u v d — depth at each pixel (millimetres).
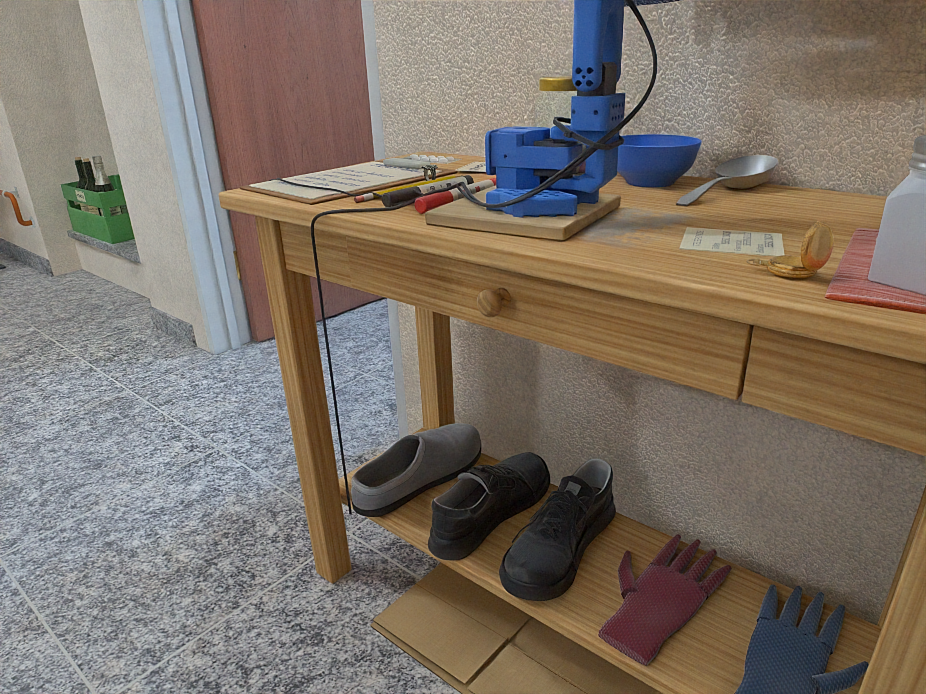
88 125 2716
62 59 2578
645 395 997
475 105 1017
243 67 1740
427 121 1093
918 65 640
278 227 836
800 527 902
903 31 639
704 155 814
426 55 1045
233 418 1609
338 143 2020
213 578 1114
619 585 858
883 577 847
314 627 1011
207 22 1640
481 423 1269
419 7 1021
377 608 1042
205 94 1737
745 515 954
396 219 661
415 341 1314
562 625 804
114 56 1735
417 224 639
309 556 1157
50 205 2683
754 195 704
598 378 1045
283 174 1915
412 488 1030
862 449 809
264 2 1730
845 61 681
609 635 768
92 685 924
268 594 1077
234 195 816
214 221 1833
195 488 1352
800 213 626
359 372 1815
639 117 852
